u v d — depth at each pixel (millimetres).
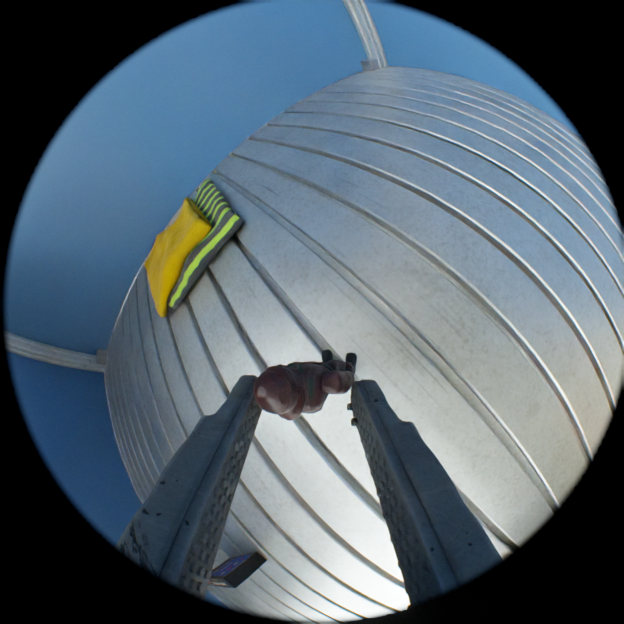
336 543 99
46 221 120
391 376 132
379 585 60
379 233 163
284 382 64
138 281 368
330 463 131
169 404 216
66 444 141
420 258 144
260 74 229
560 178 86
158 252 292
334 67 275
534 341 92
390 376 132
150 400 240
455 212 144
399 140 183
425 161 163
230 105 260
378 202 171
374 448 53
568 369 70
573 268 84
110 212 247
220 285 223
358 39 204
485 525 61
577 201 75
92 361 361
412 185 164
